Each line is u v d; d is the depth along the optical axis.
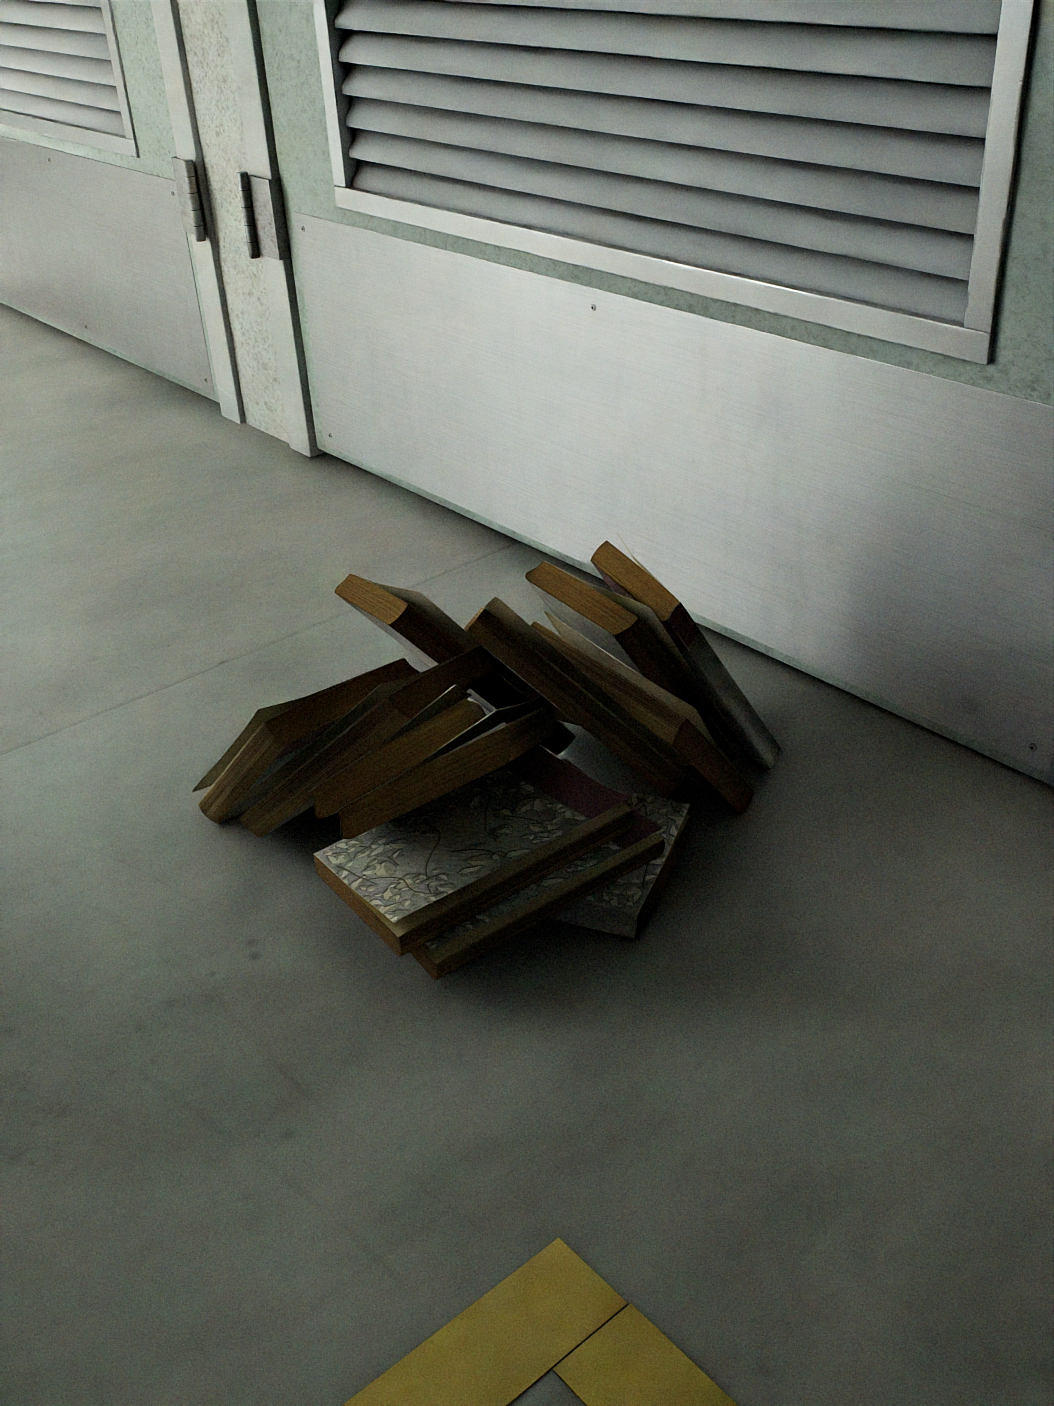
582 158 1.064
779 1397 0.595
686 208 1.007
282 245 1.428
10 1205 0.701
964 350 0.861
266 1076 0.766
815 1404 0.591
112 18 1.533
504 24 1.082
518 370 1.216
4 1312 0.649
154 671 1.159
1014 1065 0.747
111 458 1.583
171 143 1.541
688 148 0.998
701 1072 0.753
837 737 1.024
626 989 0.811
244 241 1.500
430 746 0.815
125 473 1.542
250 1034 0.795
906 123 0.842
